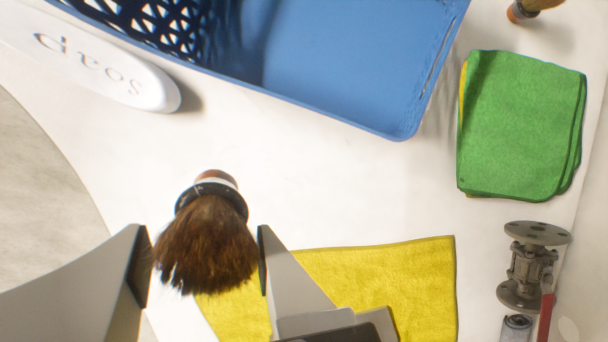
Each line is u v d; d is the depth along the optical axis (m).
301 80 0.270
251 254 0.109
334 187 0.338
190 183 0.268
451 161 0.380
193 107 0.239
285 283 0.110
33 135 0.674
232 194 0.127
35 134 0.674
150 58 0.210
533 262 0.401
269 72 0.253
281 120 0.284
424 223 0.404
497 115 0.334
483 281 0.488
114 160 0.228
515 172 0.376
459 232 0.431
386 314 0.429
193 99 0.236
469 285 0.480
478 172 0.358
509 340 0.514
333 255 0.368
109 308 0.065
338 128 0.312
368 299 0.417
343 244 0.372
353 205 0.356
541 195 0.413
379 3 0.263
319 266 0.367
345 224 0.362
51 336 0.057
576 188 0.479
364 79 0.294
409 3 0.273
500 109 0.331
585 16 0.354
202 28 0.212
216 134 0.260
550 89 0.344
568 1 0.336
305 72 0.268
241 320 0.352
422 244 0.411
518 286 0.456
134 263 0.078
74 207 0.753
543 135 0.372
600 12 0.358
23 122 0.663
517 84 0.325
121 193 0.241
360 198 0.356
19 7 0.172
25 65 0.194
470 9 0.303
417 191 0.381
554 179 0.406
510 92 0.326
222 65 0.231
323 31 0.256
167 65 0.216
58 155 0.699
